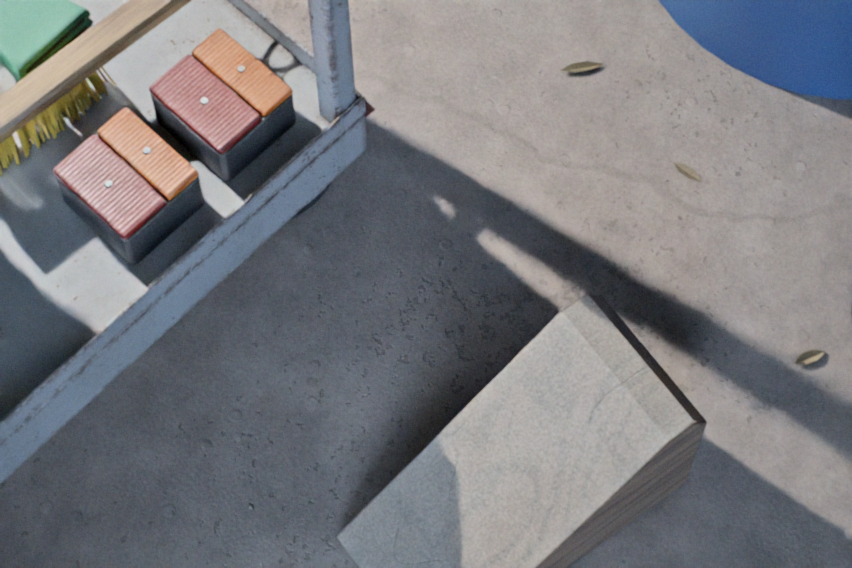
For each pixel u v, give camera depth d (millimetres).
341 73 1725
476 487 1768
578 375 1725
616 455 1704
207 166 1790
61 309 1727
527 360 1750
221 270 1797
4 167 1791
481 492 1766
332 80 1726
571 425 1726
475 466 1770
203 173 1787
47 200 1776
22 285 1738
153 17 1783
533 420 1744
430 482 1791
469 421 1775
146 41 1851
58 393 1696
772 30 1970
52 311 1726
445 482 1784
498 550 1755
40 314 1725
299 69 1836
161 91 1751
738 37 2014
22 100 1742
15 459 1716
